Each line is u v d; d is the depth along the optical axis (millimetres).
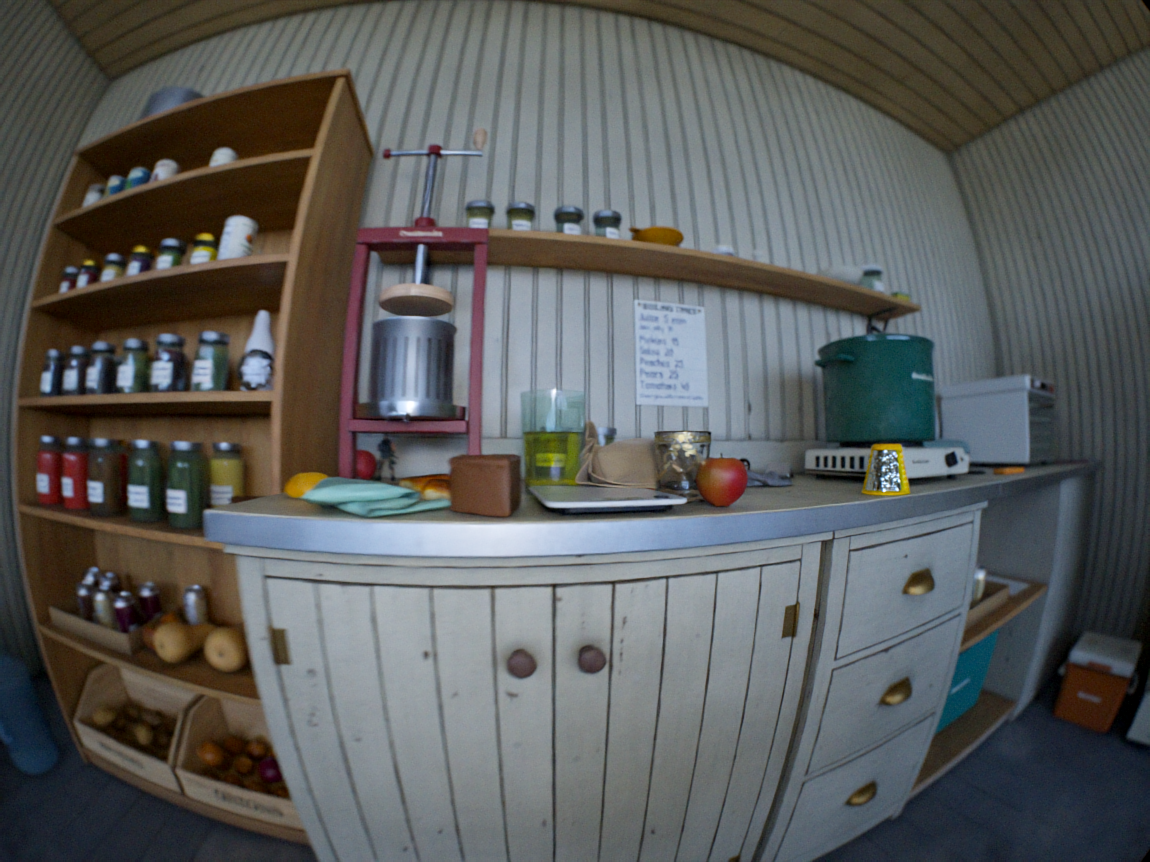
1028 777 464
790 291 1195
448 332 748
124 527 598
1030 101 838
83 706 560
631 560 504
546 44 1159
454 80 1100
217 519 398
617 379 1148
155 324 902
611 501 496
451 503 516
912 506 564
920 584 587
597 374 1139
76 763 441
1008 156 1154
